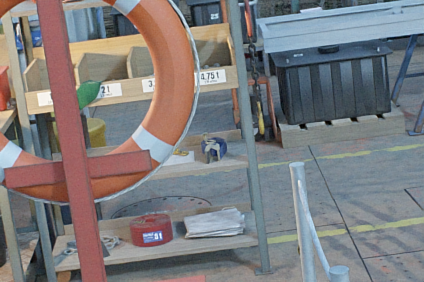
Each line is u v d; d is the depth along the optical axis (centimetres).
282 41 639.5
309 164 611.2
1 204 423.3
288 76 648.7
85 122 485.8
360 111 655.3
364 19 638.7
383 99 654.2
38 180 280.9
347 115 656.1
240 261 475.9
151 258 454.3
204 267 474.2
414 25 641.1
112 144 714.1
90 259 280.3
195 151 475.0
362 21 638.3
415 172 572.0
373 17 641.9
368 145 634.8
